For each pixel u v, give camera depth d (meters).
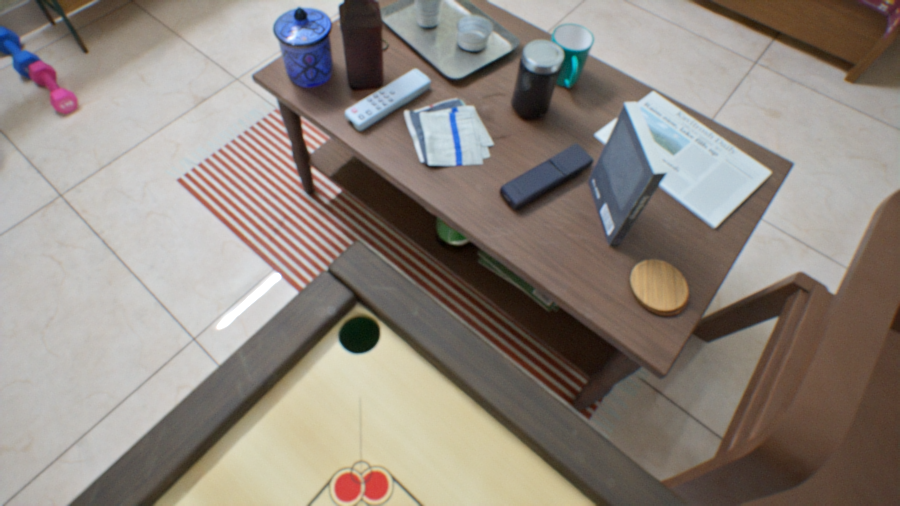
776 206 1.462
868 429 0.734
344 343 0.604
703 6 1.948
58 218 1.404
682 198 0.945
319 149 1.362
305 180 1.396
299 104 1.064
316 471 0.479
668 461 1.103
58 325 1.242
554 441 0.479
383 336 0.550
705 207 0.935
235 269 1.331
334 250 1.359
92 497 0.448
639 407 1.162
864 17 1.617
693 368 1.211
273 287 1.306
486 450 0.492
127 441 1.107
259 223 1.399
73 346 1.216
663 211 0.937
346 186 1.300
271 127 1.583
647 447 1.117
